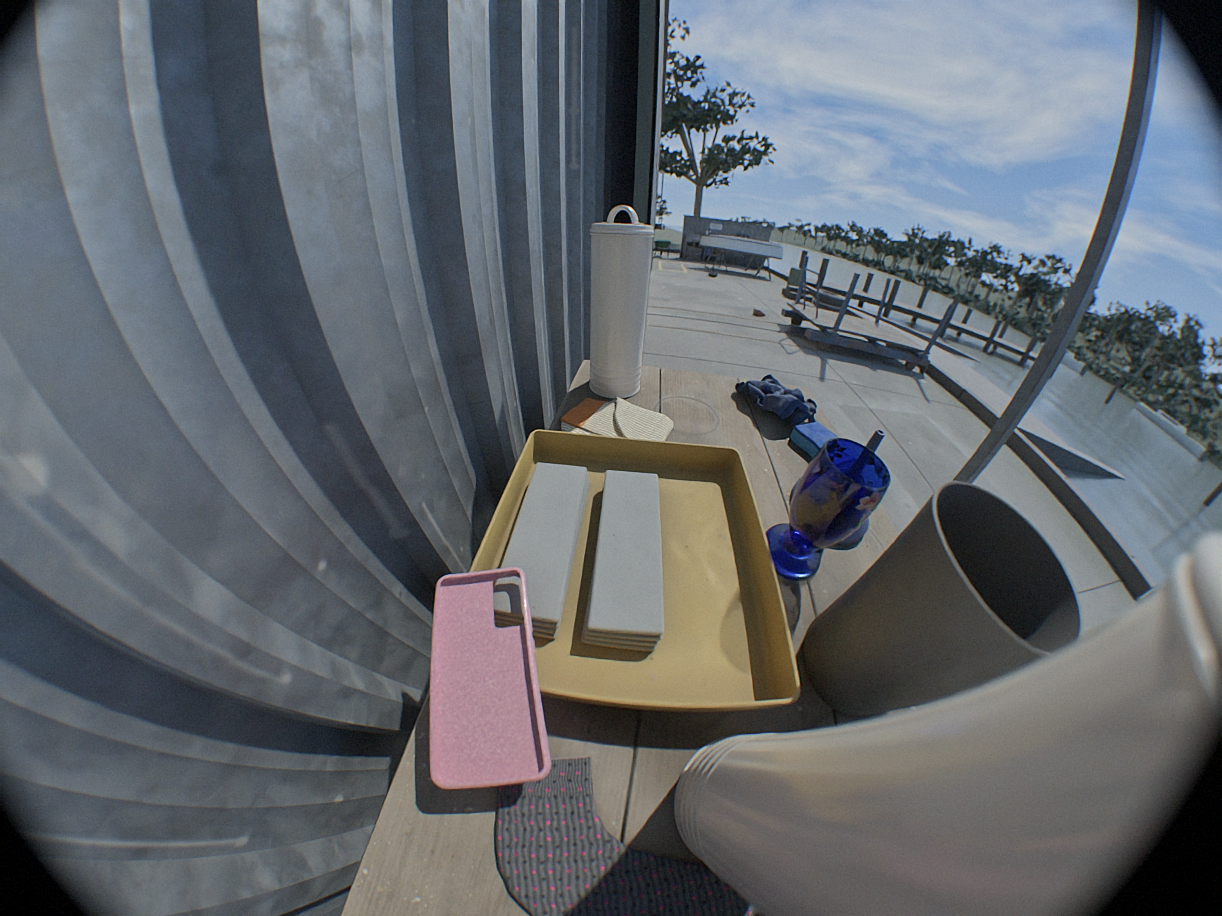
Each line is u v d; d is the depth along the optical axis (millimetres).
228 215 89
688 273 7024
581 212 715
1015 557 106
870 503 195
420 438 307
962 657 80
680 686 206
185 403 89
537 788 143
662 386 612
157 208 53
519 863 98
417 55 158
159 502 75
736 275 7505
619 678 214
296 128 91
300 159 102
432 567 320
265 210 101
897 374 2832
